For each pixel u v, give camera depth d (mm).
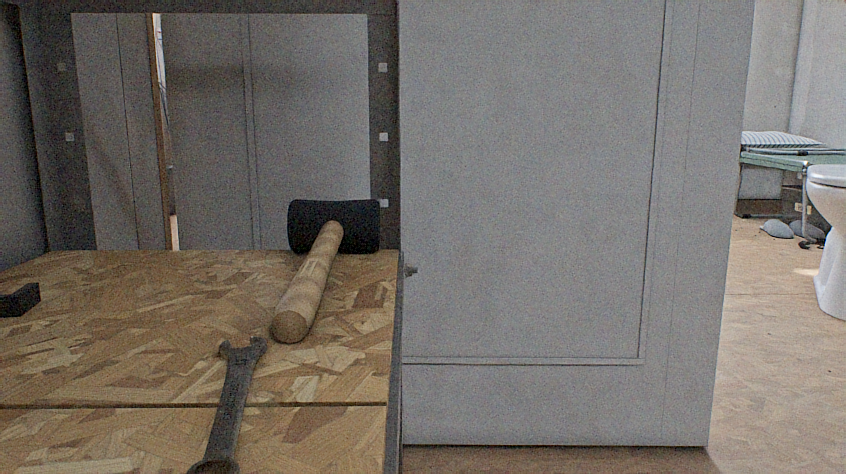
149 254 661
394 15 671
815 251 2689
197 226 1067
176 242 2846
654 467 1094
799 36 3899
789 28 3888
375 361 389
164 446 292
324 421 315
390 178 708
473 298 1089
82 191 703
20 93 653
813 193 1852
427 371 1119
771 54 3919
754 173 4077
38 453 286
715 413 1285
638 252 1068
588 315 1093
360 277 575
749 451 1144
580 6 984
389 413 348
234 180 1050
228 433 291
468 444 1149
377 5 666
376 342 420
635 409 1130
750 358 1562
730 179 1039
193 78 1015
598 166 1037
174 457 283
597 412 1132
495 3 985
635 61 1001
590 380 1119
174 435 302
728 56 998
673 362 1110
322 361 389
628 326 1096
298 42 1001
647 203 1050
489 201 1052
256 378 364
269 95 1019
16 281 561
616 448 1155
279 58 1007
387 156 702
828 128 3634
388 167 705
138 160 938
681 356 1107
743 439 1185
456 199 1052
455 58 1004
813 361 1544
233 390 336
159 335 431
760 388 1397
